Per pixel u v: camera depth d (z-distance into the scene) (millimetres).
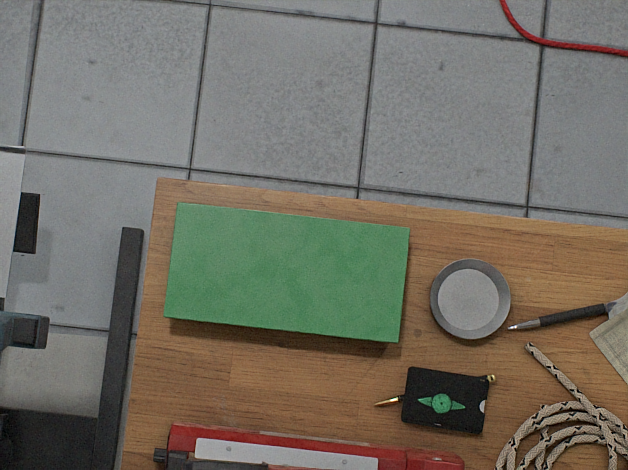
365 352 1341
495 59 2142
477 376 1338
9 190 1270
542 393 1337
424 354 1341
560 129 2130
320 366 1339
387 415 1333
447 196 2116
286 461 1263
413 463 1253
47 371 2081
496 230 1356
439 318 1332
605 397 1337
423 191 2117
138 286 2097
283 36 2145
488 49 2144
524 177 2120
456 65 2141
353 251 1309
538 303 1347
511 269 1351
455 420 1318
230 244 1309
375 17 2149
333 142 2125
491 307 1343
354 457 1263
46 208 2110
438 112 2132
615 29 2149
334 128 2128
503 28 2148
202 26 2146
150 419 1332
